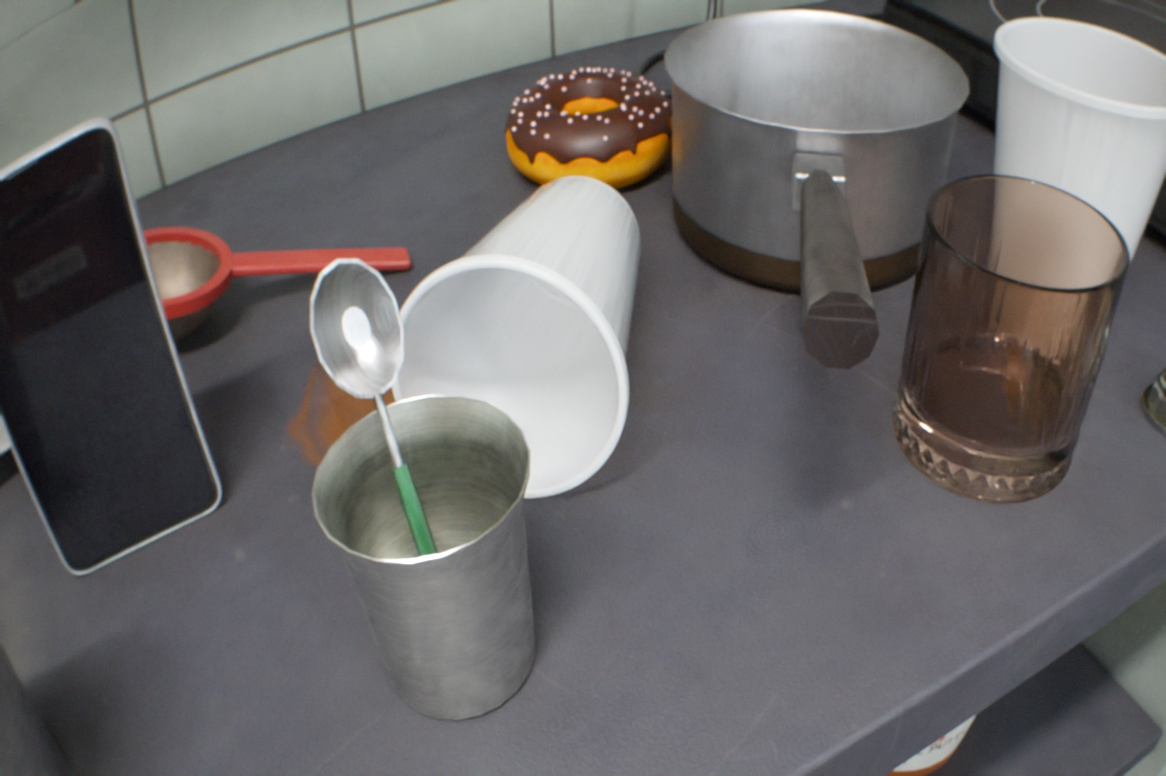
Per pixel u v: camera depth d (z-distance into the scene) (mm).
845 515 403
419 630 299
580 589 374
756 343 474
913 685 351
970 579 383
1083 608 392
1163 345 492
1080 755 905
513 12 661
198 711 331
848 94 562
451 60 657
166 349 339
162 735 324
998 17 624
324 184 575
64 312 303
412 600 288
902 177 460
